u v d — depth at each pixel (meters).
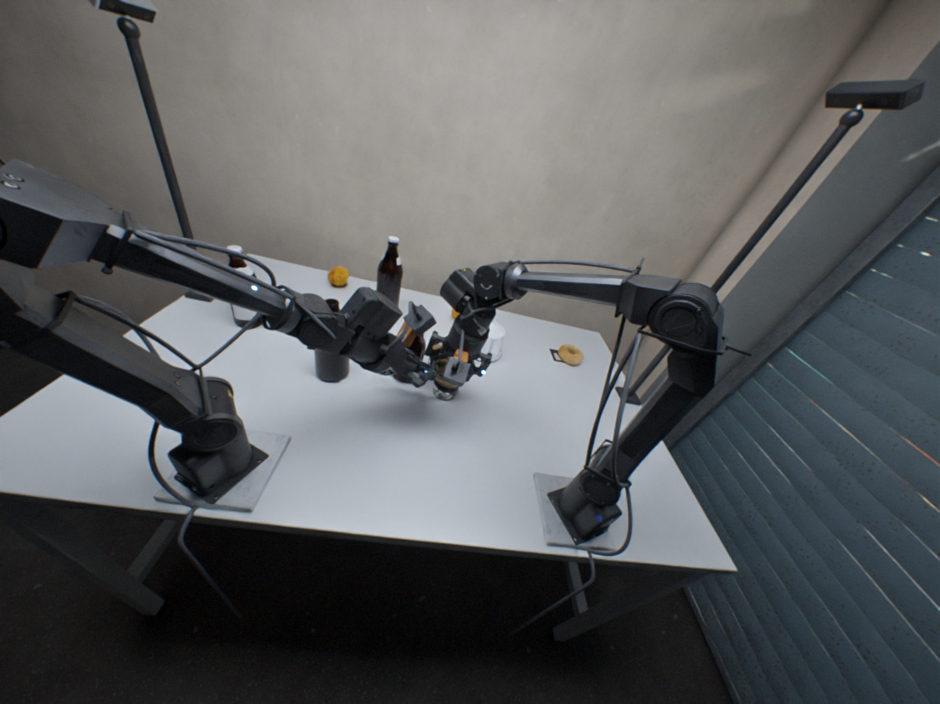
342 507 0.494
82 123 0.907
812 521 0.925
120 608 0.850
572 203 1.045
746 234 1.007
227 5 0.760
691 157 0.960
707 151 0.949
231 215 1.071
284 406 0.608
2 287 0.220
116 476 0.447
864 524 0.820
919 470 0.746
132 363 0.311
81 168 0.980
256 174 0.993
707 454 1.293
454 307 0.573
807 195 0.852
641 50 0.810
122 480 0.445
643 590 0.724
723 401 1.269
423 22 0.781
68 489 0.421
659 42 0.800
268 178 1.000
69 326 0.268
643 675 1.027
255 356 0.687
